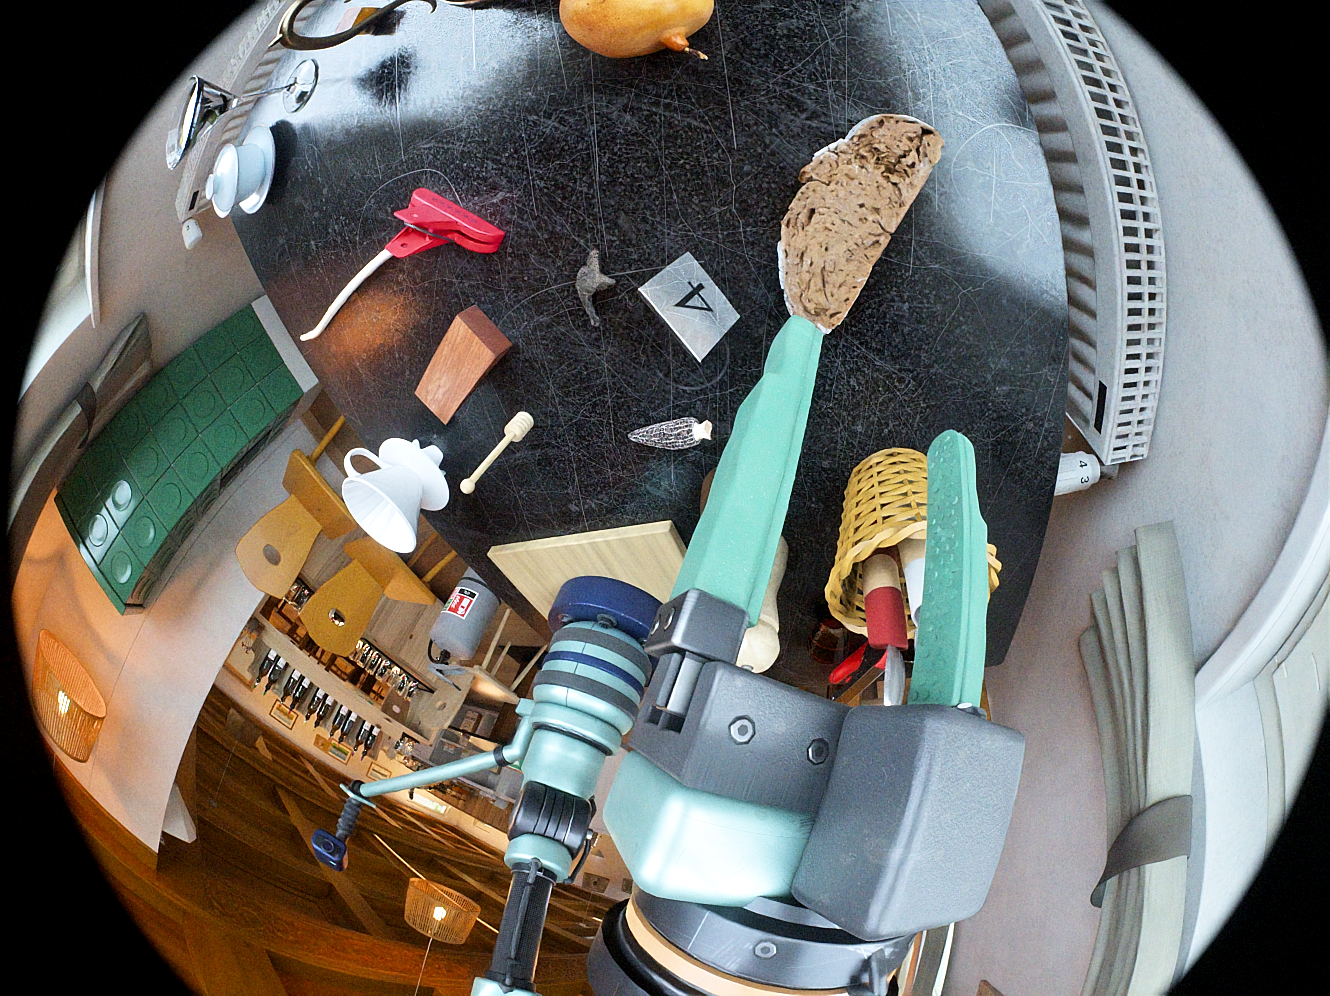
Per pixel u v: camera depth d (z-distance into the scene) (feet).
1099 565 1.440
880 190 0.595
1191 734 0.446
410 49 0.395
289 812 8.591
